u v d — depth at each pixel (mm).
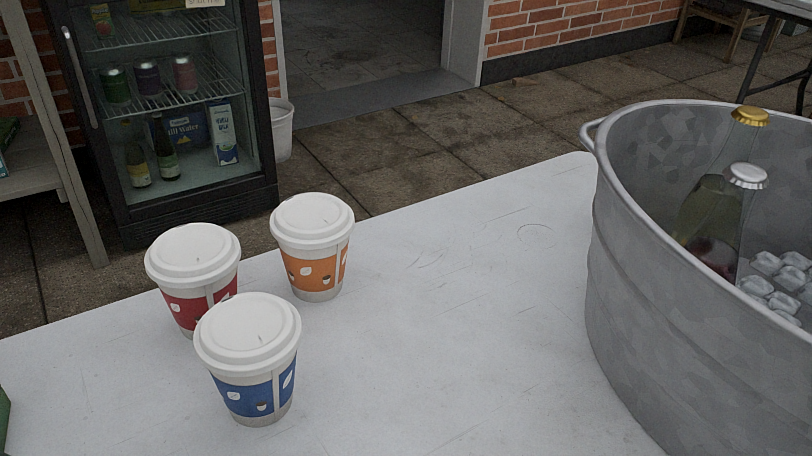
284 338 465
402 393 550
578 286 678
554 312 643
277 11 2208
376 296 652
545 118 2699
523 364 583
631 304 491
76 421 513
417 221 768
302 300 643
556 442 514
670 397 474
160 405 529
